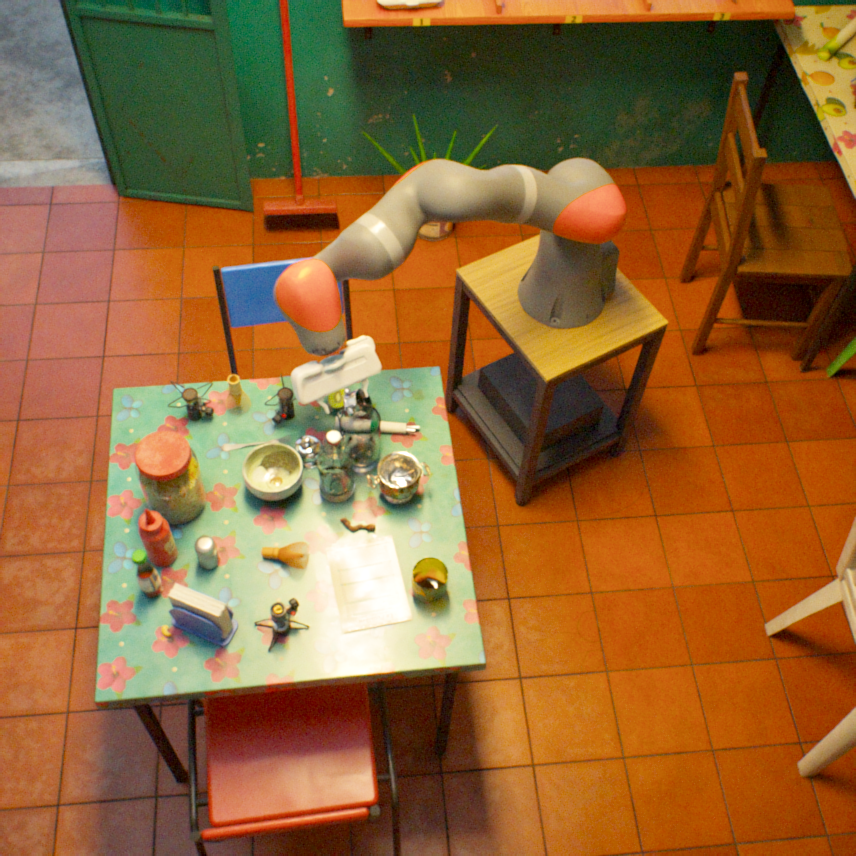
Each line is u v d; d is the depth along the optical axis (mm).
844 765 2869
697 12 3175
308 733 2379
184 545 2314
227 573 2281
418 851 2693
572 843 2721
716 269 3889
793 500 3340
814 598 2857
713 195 3481
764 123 4053
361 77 3698
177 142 3699
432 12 3113
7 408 3397
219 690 2138
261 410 2526
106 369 3503
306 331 2219
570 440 3248
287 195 4002
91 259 3773
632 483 3348
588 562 3182
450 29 3571
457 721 2888
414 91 3770
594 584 3141
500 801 2773
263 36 3524
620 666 3000
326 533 2347
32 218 3873
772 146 4156
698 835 2747
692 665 3011
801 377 3622
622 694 2953
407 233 2251
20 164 4029
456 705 2913
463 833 2723
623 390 3554
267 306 2788
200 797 2743
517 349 2802
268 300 2775
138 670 2149
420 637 2218
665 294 3808
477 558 3172
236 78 3652
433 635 2222
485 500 3287
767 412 3531
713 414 3515
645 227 3995
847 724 2665
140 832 2687
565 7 3158
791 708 2953
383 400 2559
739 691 2974
